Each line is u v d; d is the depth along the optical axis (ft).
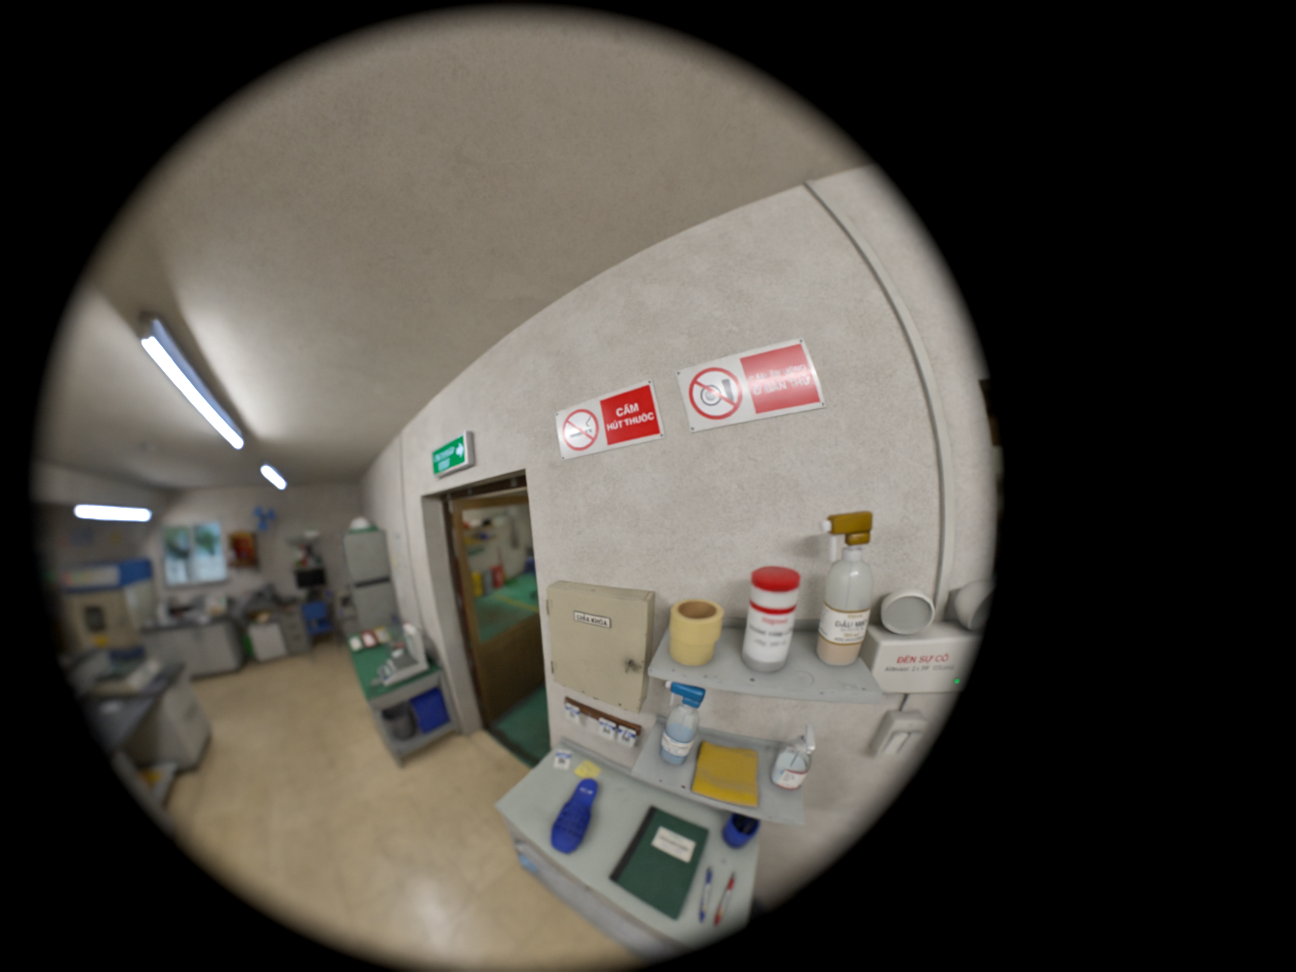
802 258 0.546
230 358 1.521
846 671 0.385
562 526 2.294
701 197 0.735
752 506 1.133
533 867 1.094
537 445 2.469
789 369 0.844
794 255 0.577
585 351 1.967
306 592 9.062
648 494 1.684
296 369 2.279
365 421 4.595
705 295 1.136
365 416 4.352
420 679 4.304
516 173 0.786
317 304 1.490
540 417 2.416
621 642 1.621
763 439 1.052
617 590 1.815
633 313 1.581
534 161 0.703
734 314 1.028
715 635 0.949
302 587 8.726
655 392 1.571
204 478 4.900
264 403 2.683
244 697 3.842
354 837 1.411
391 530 6.757
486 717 4.943
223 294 0.844
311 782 2.232
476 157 0.655
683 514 1.492
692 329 1.276
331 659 7.554
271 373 2.126
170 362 0.934
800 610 0.840
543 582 2.498
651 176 0.699
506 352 2.731
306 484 9.993
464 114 0.387
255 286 0.974
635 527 1.771
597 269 1.662
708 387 1.272
